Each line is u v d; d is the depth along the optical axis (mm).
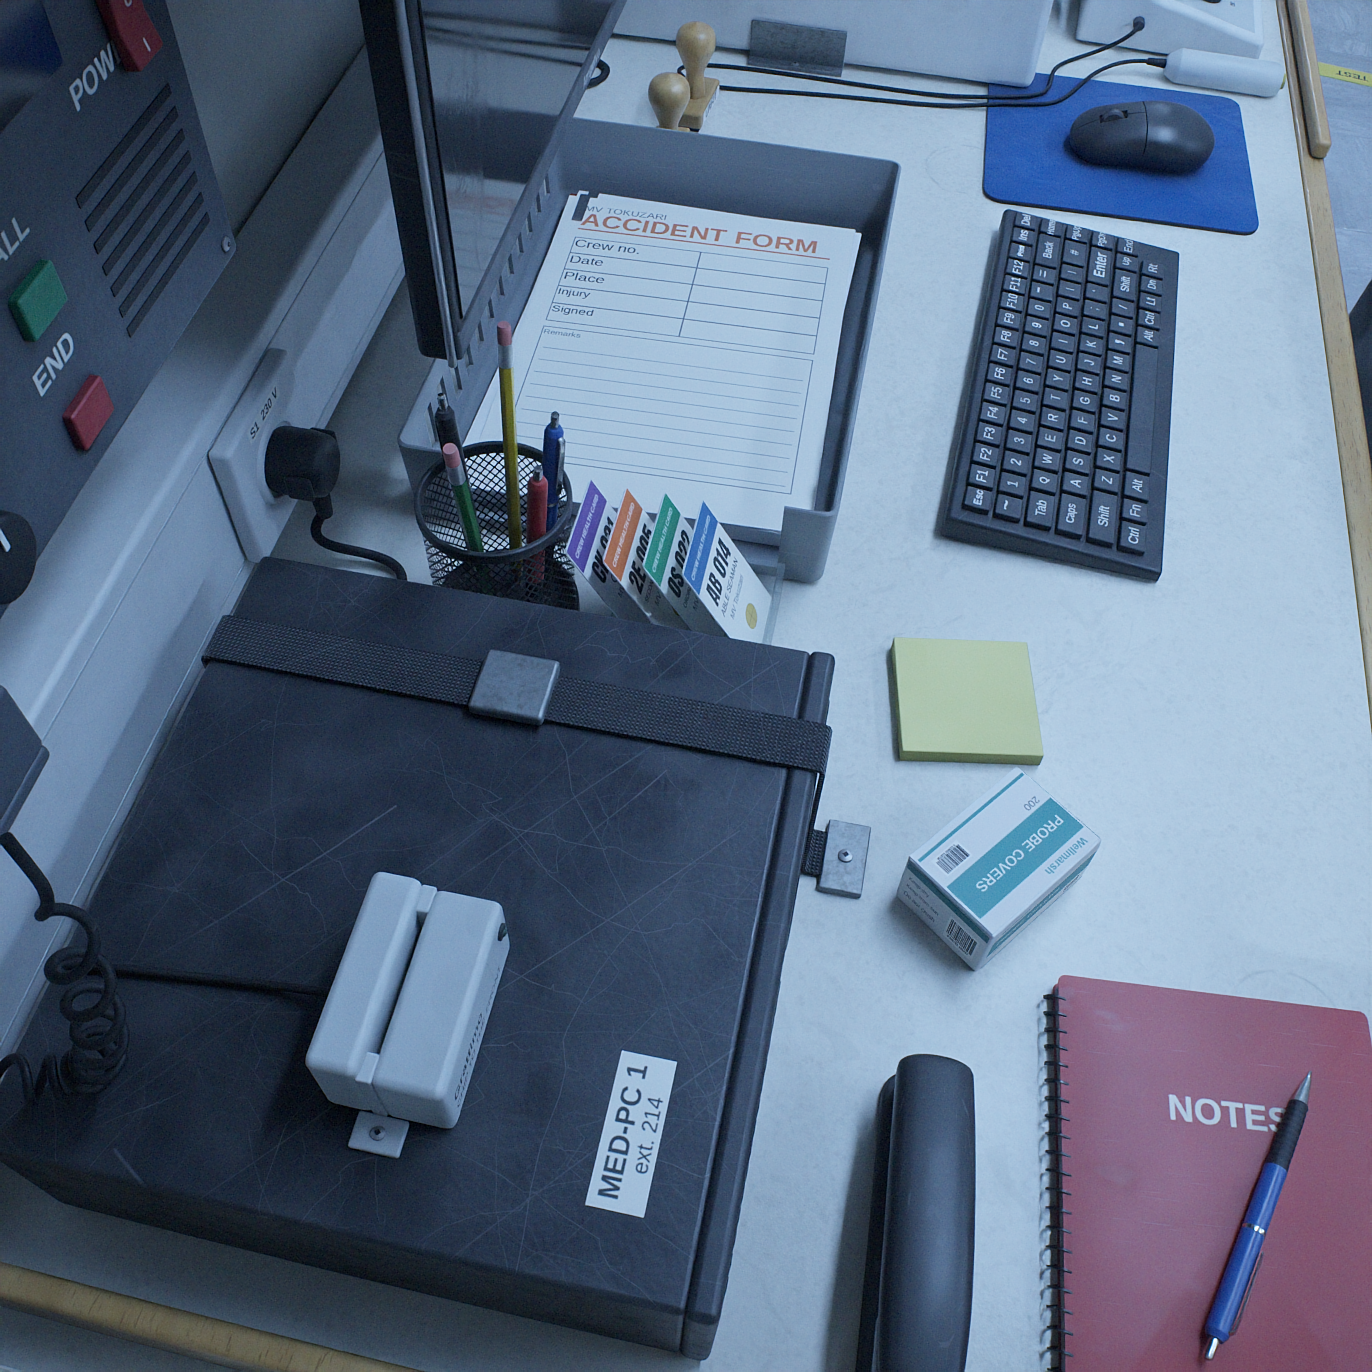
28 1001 582
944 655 737
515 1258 470
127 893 549
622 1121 499
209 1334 496
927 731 708
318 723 599
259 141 748
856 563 788
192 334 687
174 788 579
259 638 623
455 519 795
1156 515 799
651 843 567
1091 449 820
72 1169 486
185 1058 509
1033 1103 604
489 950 498
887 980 637
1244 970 643
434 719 602
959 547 797
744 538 789
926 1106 554
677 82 953
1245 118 1074
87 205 427
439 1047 473
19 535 392
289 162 776
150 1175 484
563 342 864
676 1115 501
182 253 491
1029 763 707
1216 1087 597
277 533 730
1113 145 1001
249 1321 544
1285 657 754
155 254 473
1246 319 925
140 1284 552
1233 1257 547
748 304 890
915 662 734
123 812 639
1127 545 777
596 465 801
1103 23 1112
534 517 654
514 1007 524
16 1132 491
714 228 937
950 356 895
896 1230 518
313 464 693
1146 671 746
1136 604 774
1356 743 720
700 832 571
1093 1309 542
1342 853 681
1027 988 636
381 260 839
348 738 595
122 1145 490
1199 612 771
